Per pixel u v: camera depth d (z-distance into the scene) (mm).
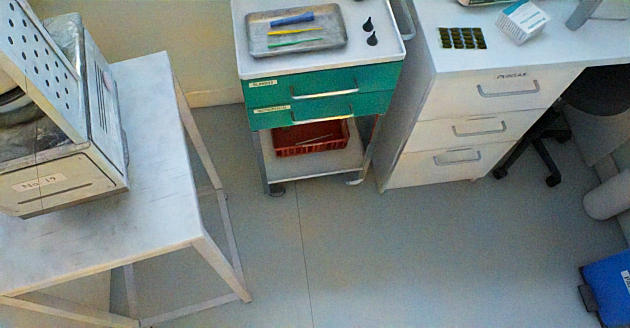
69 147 569
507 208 1735
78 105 577
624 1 1099
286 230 1676
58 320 1145
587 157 1817
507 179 1791
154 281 1579
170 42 1530
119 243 754
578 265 1639
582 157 1845
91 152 598
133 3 1345
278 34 1027
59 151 568
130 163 821
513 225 1704
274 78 992
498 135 1353
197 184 1749
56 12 1326
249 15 1026
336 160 1587
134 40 1493
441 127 1248
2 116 585
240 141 1838
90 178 652
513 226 1702
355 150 1607
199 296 1561
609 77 1337
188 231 767
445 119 1207
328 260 1630
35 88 452
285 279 1596
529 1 1022
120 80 903
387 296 1577
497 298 1580
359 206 1725
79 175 634
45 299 865
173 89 897
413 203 1736
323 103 1125
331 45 990
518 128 1326
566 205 1746
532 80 1078
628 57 1019
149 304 1544
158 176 811
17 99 575
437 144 1351
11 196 625
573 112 1875
